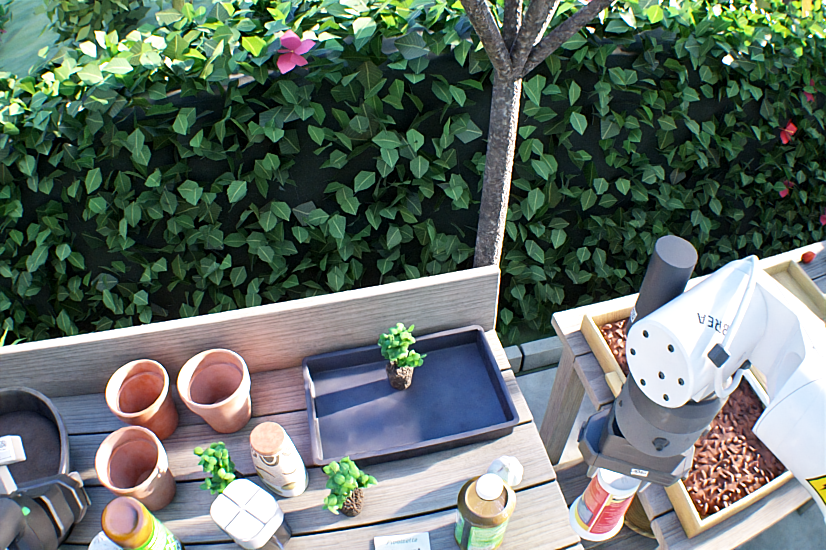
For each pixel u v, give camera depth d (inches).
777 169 70.48
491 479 21.73
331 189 57.06
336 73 49.28
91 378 32.91
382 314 34.32
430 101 54.49
